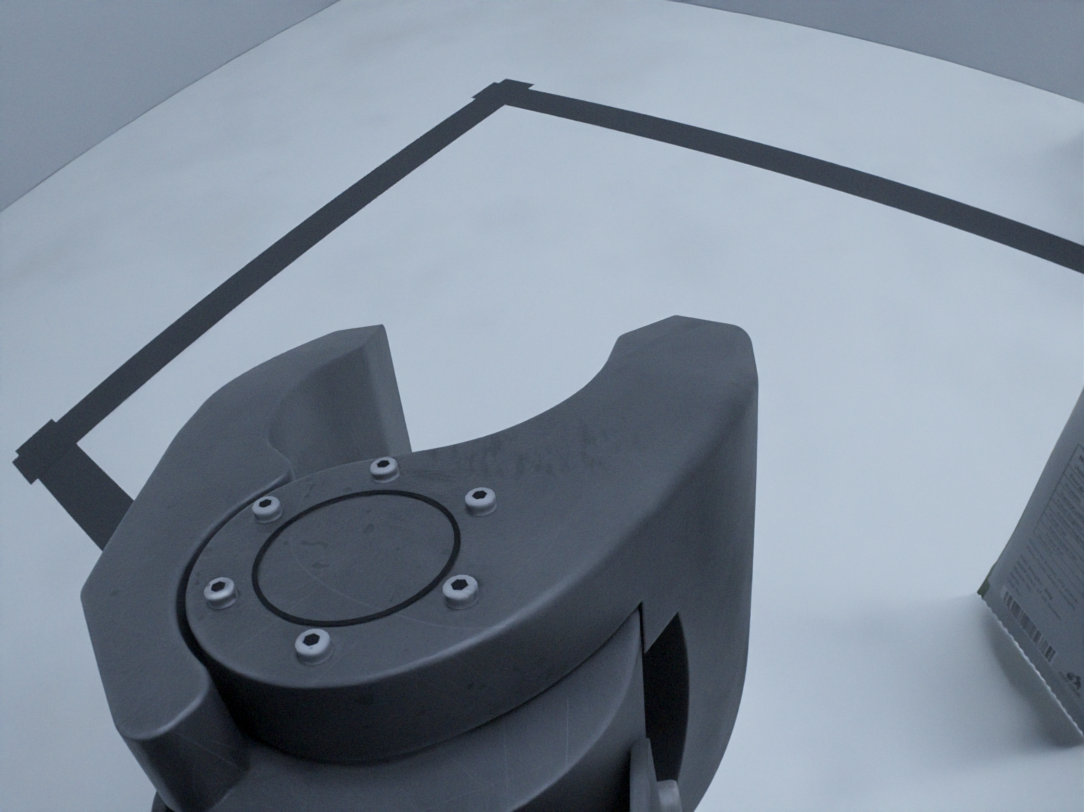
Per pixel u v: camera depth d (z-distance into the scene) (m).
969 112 0.537
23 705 0.309
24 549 0.371
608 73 0.628
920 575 0.304
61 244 0.574
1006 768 0.245
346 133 0.615
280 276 0.495
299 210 0.546
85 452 0.413
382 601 0.086
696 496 0.106
